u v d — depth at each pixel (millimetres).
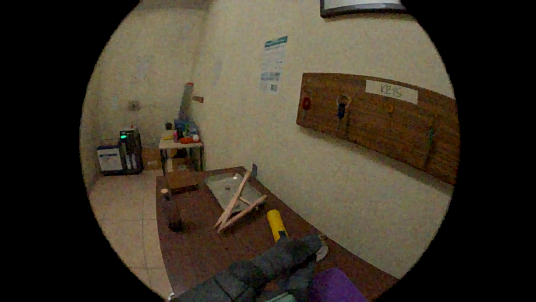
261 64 490
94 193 801
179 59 1943
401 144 171
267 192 457
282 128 427
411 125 154
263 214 358
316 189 340
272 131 464
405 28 120
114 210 840
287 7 353
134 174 1632
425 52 105
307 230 312
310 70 329
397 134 177
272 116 460
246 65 577
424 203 131
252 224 318
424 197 133
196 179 458
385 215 197
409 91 148
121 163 1419
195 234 250
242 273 63
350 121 249
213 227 285
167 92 2016
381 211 206
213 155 1023
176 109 2202
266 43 458
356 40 219
